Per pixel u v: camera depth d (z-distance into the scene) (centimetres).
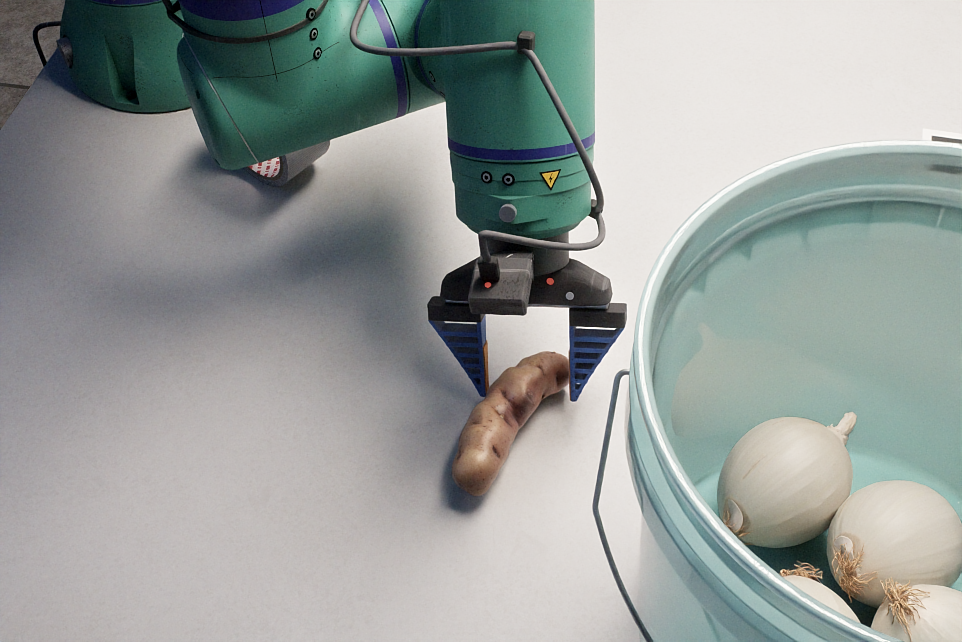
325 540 82.3
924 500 73.0
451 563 81.0
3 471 86.6
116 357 92.9
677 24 116.9
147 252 99.8
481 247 71.9
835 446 76.4
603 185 103.3
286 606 79.3
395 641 77.6
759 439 77.0
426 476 85.3
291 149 84.5
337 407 89.3
